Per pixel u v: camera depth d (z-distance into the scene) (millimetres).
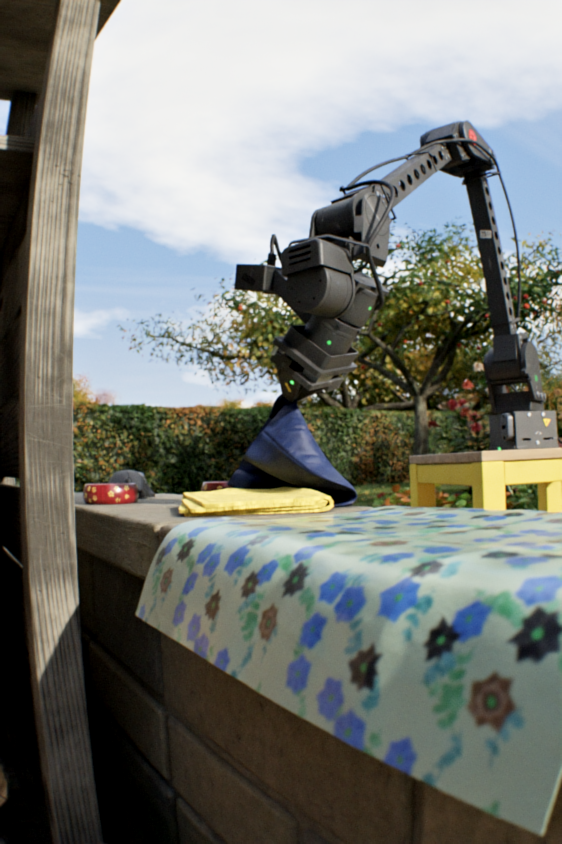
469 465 961
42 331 616
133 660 725
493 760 186
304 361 704
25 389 604
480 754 191
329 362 708
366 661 254
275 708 434
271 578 352
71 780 582
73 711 594
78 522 833
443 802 284
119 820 832
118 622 776
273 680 302
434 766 204
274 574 353
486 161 1001
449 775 197
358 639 266
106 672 829
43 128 627
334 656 273
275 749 434
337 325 709
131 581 723
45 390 613
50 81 632
